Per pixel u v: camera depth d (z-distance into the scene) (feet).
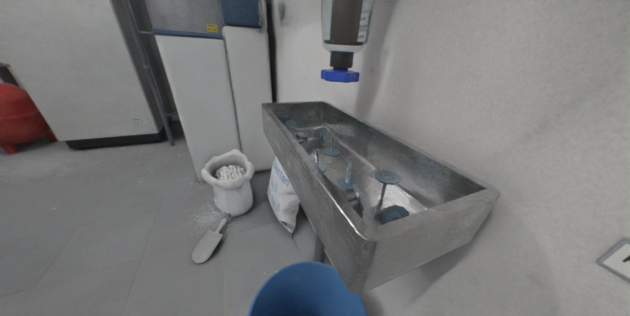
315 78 2.205
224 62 3.260
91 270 2.427
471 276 0.954
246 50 3.297
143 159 4.751
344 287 1.731
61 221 3.041
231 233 3.017
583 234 0.613
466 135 0.875
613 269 0.566
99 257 2.576
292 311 2.058
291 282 1.860
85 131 4.765
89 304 2.118
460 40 0.838
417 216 0.554
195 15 4.430
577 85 0.579
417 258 0.641
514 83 0.704
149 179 4.080
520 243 0.760
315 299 2.020
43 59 3.989
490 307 0.896
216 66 3.237
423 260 0.674
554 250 0.678
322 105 1.781
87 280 2.325
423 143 1.080
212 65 3.209
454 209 0.588
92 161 4.554
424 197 0.947
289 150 0.984
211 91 3.375
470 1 0.785
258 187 4.043
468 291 0.979
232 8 3.000
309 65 2.298
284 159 1.118
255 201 3.672
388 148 1.117
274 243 2.904
